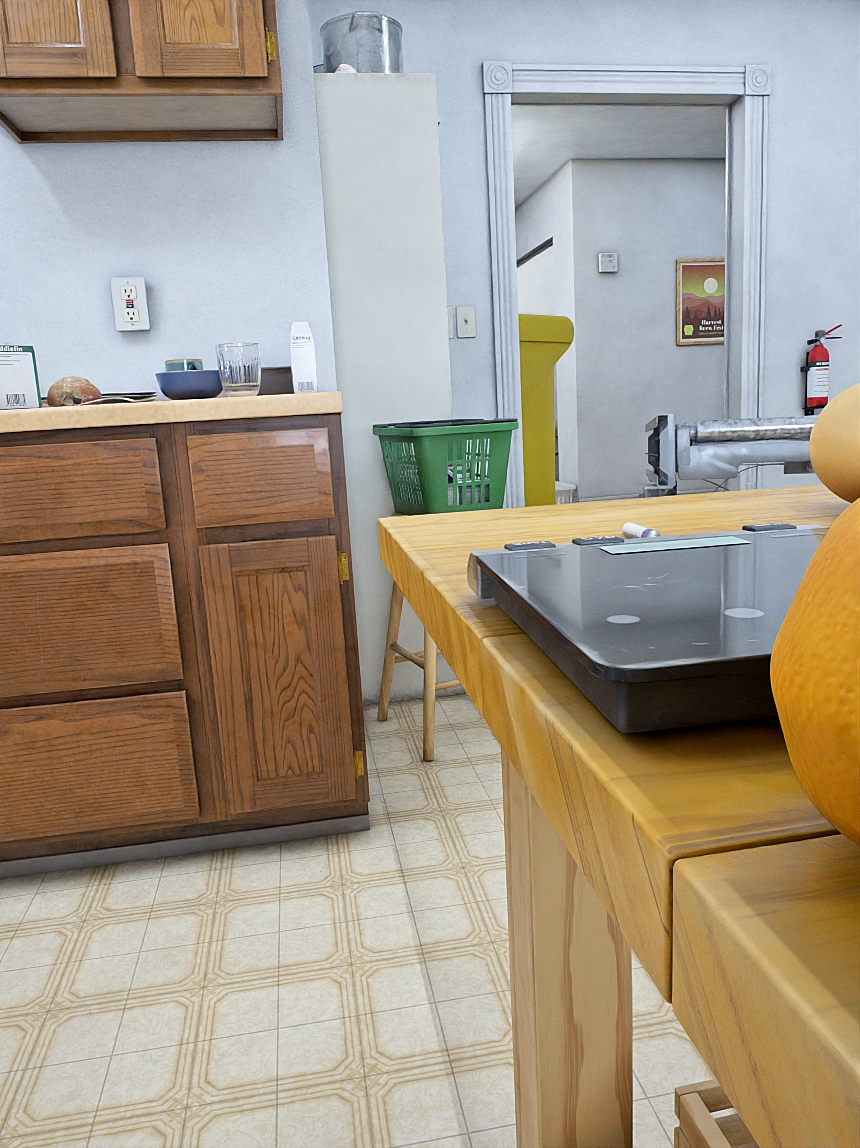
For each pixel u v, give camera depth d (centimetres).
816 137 337.0
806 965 14.4
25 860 163.8
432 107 221.8
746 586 30.8
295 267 203.7
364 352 230.6
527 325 406.0
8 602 145.7
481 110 313.6
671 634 25.2
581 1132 72.6
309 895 152.4
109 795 155.1
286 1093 107.9
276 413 147.1
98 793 154.7
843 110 336.8
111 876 162.5
